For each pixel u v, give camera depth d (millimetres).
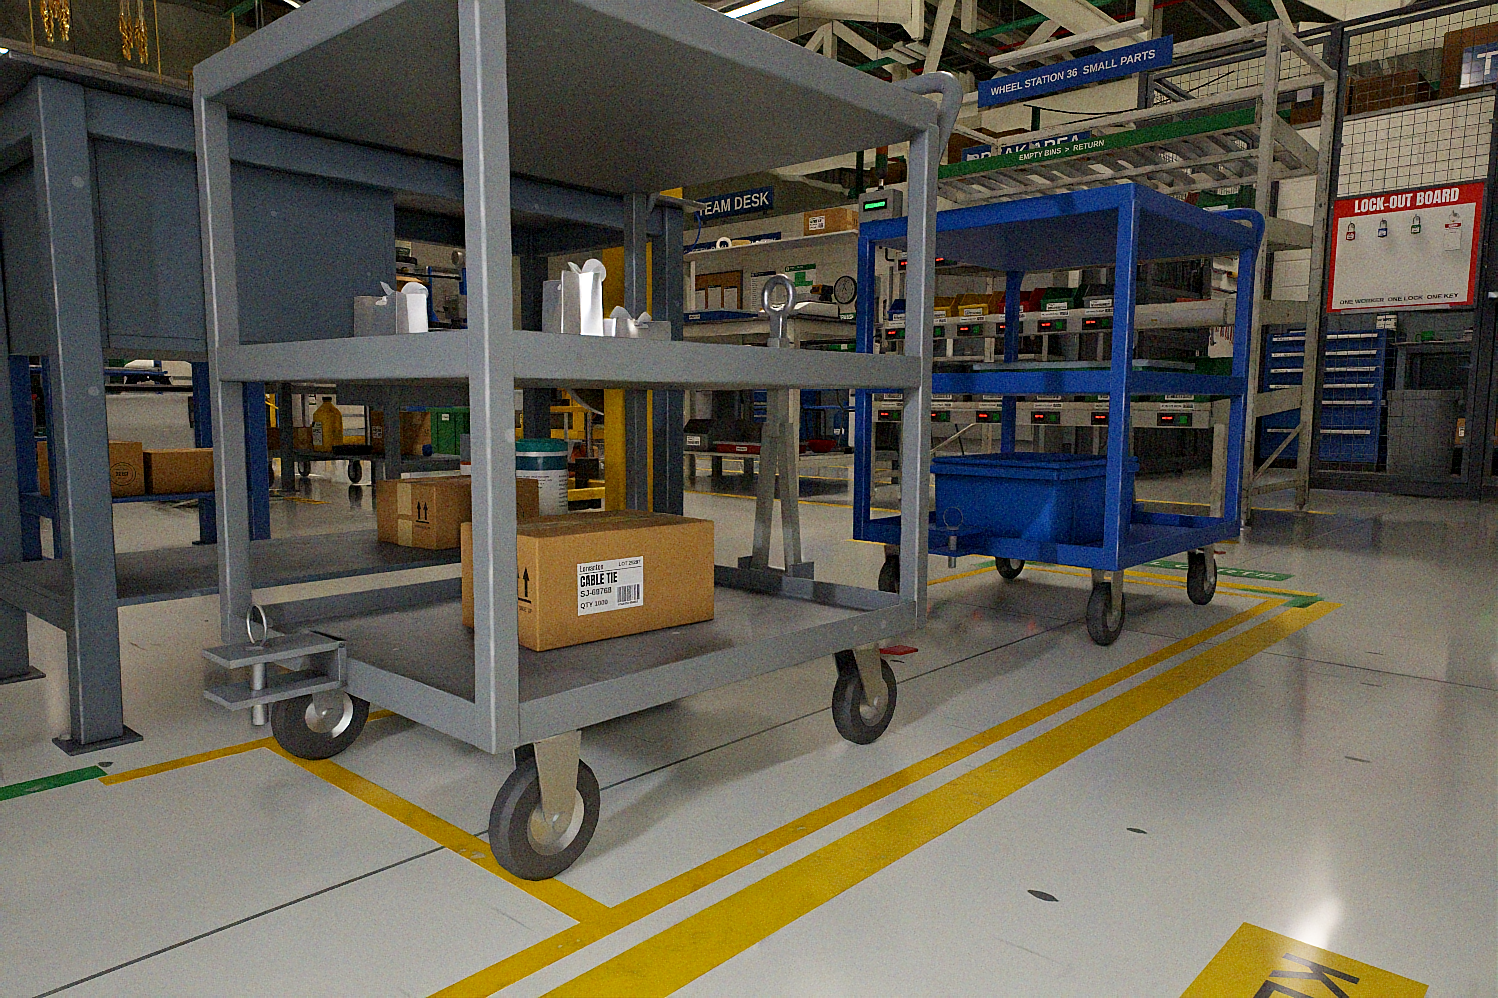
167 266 1478
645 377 1000
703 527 1376
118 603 1413
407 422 5011
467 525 1334
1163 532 2392
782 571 1625
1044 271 5156
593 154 1468
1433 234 5145
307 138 1567
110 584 1405
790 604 1513
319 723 1342
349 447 4945
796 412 4945
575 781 1018
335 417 5180
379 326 1270
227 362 1239
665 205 2101
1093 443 6337
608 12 938
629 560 1296
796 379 1172
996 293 4340
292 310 1610
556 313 1058
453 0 914
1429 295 5171
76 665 1388
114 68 8581
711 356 1066
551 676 1112
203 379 3261
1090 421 3904
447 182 1744
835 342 6071
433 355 922
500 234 866
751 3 6847
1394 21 5236
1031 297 4177
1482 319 5055
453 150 1456
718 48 1043
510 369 882
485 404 869
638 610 1312
